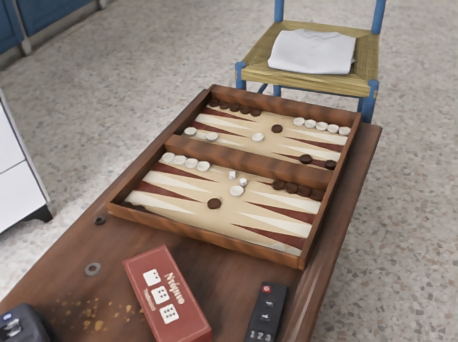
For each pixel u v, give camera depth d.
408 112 1.869
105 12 2.636
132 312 0.679
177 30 2.439
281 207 0.838
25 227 1.375
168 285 0.667
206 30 2.442
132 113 1.840
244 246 0.744
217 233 0.751
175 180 0.890
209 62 2.173
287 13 2.628
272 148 0.971
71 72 2.092
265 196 0.860
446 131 1.772
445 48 2.322
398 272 1.266
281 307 0.665
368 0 2.807
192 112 1.027
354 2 2.776
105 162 1.608
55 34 2.413
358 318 1.157
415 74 2.108
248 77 1.192
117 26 2.479
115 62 2.163
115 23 2.510
